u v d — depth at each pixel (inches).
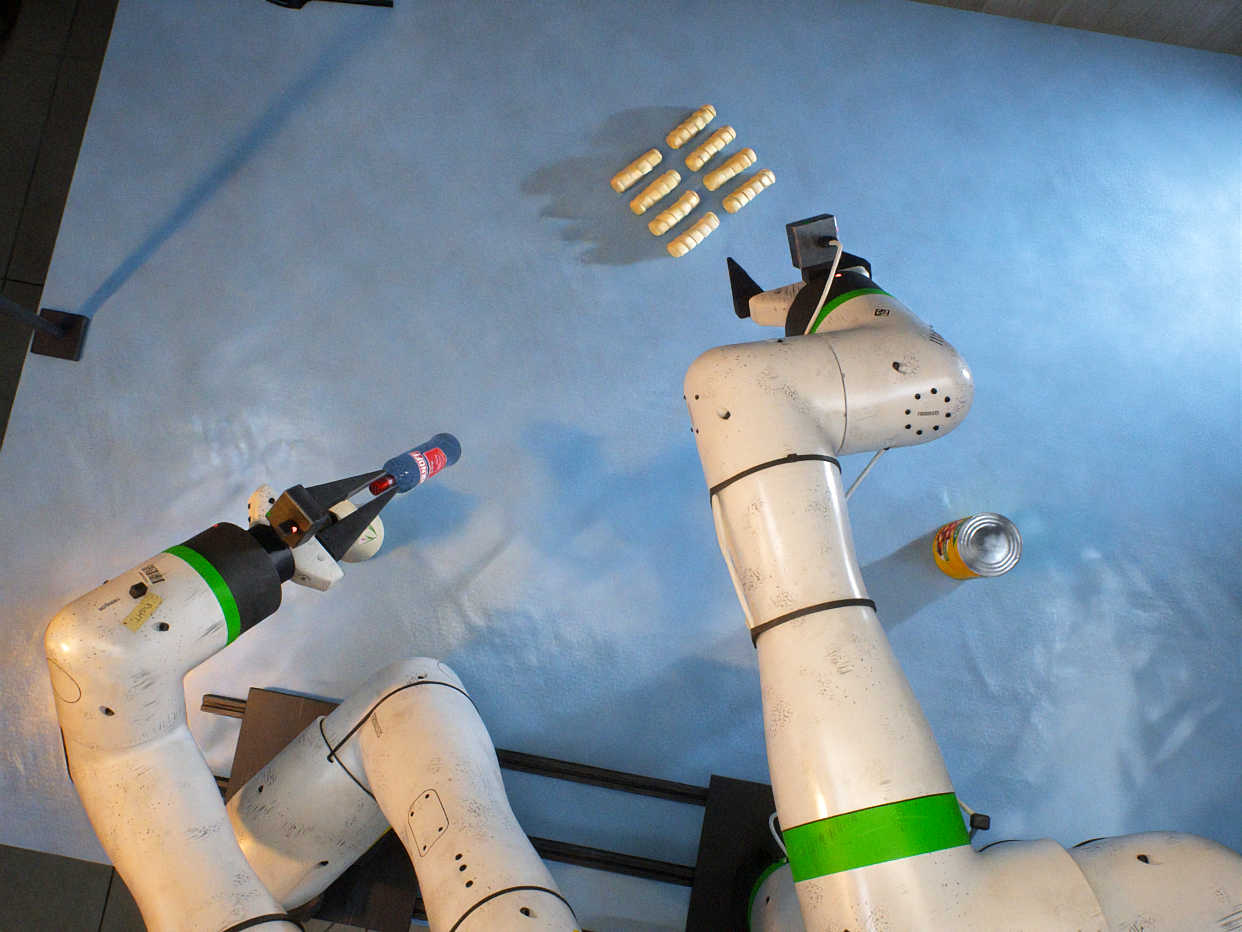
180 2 57.90
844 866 27.45
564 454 54.47
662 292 55.60
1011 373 54.94
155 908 33.65
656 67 57.28
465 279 55.73
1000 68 57.19
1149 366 54.96
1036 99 56.95
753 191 55.67
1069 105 56.89
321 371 55.10
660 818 52.03
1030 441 54.46
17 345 90.19
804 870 28.44
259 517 41.00
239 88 57.21
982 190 56.28
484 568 53.70
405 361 55.16
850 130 56.76
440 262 55.86
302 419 54.77
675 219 55.48
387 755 39.27
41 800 52.26
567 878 51.66
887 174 56.42
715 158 56.57
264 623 53.37
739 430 32.52
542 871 32.94
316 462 54.46
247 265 55.88
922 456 54.38
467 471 54.37
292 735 51.61
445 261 55.87
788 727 29.46
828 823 27.95
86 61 93.61
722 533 32.21
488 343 55.27
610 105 57.00
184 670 36.70
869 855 27.25
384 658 53.12
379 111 57.01
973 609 53.33
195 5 57.87
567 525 53.98
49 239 91.44
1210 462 54.28
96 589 35.88
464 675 52.99
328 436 54.64
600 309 55.49
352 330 55.39
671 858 51.77
